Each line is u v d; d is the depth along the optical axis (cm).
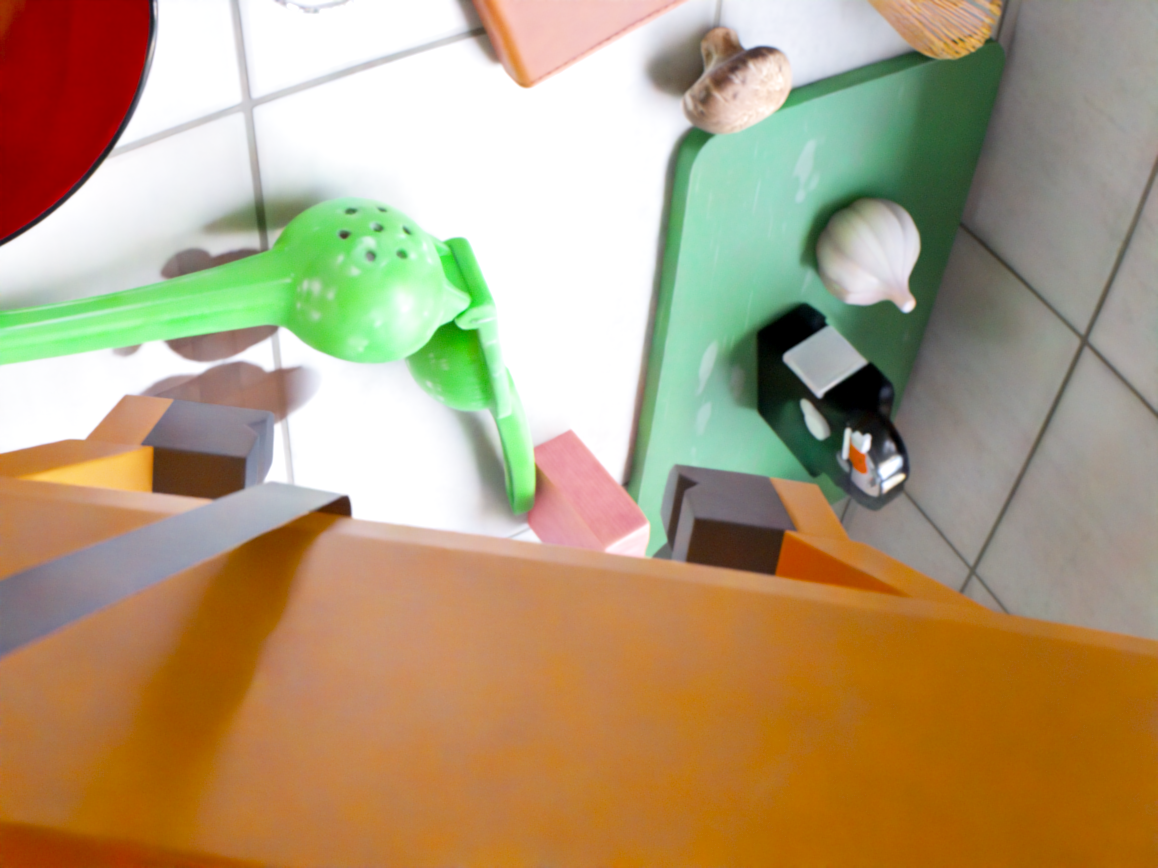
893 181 55.7
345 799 5.5
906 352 68.3
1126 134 48.3
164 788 5.5
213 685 6.2
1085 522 62.1
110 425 12.1
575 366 58.6
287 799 5.5
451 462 60.3
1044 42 50.5
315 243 42.3
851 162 53.4
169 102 39.8
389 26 40.6
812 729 6.0
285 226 45.7
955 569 75.2
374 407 55.2
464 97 44.2
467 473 61.5
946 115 53.4
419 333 43.4
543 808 5.4
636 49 45.2
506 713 6.1
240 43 39.1
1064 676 6.6
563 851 5.2
